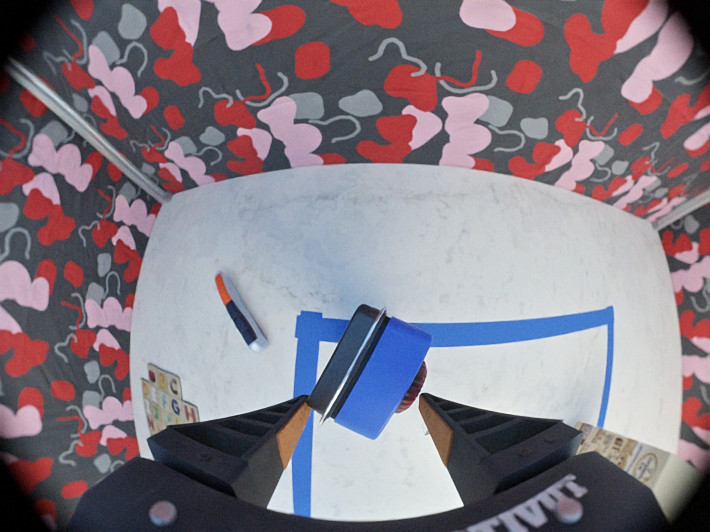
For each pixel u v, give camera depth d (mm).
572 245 315
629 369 178
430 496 208
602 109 128
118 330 337
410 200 391
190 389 321
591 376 217
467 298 323
